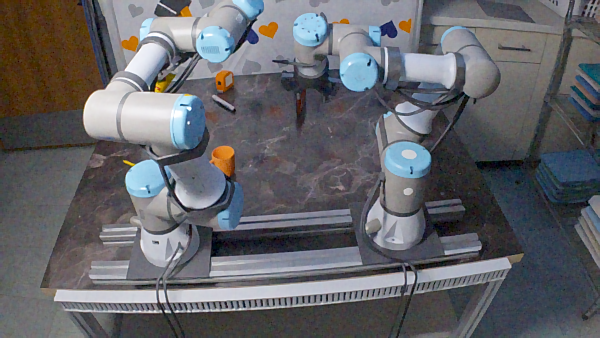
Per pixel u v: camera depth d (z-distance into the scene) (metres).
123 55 1.474
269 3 1.416
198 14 1.418
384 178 0.799
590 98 1.526
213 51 0.674
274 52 1.540
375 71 0.659
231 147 1.234
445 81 0.683
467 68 0.660
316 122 1.322
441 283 0.870
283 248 0.939
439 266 0.881
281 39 1.508
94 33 1.673
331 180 1.110
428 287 0.880
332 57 1.570
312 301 0.865
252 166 1.164
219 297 0.843
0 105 2.250
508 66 1.750
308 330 1.285
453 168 1.133
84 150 2.460
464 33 0.740
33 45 2.021
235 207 0.757
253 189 1.092
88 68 2.147
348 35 0.733
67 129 2.398
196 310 0.860
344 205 1.038
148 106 0.539
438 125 1.296
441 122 1.308
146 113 0.537
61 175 2.276
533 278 1.637
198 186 0.668
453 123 0.790
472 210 1.006
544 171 1.823
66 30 1.989
